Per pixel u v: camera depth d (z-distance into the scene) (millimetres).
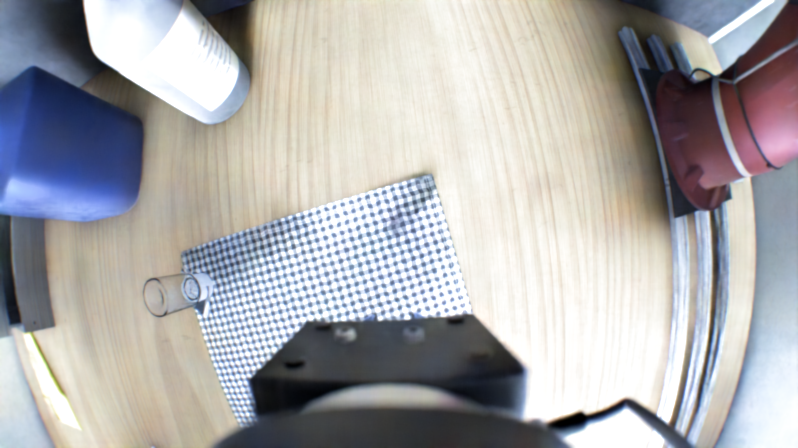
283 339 275
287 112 294
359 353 74
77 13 167
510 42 299
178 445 262
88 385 266
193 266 281
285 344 80
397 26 301
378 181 287
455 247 282
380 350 76
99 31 106
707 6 224
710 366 254
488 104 293
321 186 287
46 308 259
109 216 273
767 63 83
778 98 83
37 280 250
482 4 303
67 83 153
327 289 279
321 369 64
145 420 264
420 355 71
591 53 299
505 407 55
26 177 111
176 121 295
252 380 56
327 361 69
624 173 287
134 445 259
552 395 269
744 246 276
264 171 289
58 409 254
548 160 288
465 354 68
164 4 134
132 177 267
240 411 268
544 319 276
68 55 222
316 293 279
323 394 56
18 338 266
